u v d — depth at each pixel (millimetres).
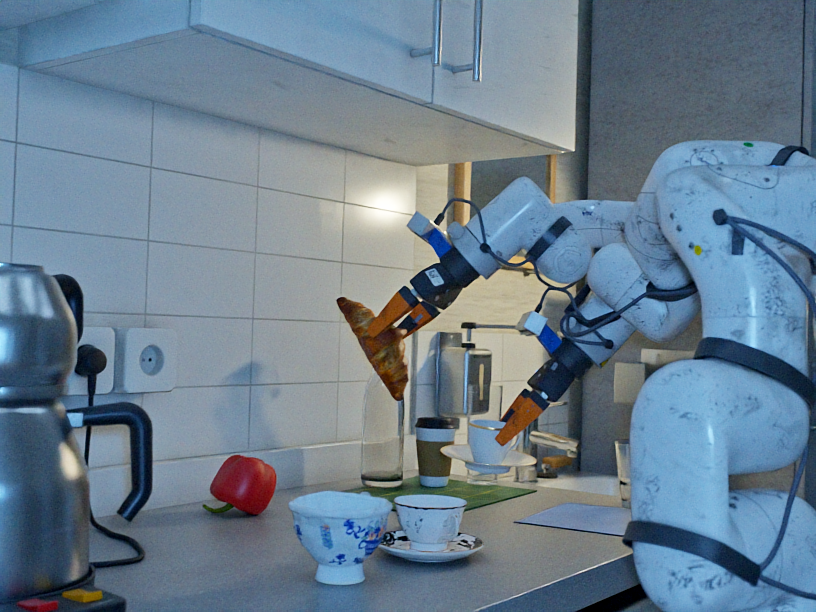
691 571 761
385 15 1248
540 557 1127
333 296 1662
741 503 803
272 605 899
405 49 1281
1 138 1189
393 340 1333
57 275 947
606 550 1174
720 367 798
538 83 1550
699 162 989
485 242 1298
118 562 1022
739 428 771
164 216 1382
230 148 1478
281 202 1563
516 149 1638
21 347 816
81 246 1277
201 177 1434
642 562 801
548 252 1313
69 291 957
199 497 1412
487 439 1299
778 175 891
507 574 1042
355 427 1709
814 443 2077
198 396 1433
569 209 1418
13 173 1201
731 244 830
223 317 1469
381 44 1243
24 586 801
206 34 1044
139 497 911
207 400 1446
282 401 1568
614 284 1237
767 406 792
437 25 1265
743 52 2132
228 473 1306
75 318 968
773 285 821
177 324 1401
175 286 1398
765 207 878
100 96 1298
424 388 1866
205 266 1441
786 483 2042
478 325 1889
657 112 2244
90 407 900
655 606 1219
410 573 1034
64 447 850
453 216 1951
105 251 1306
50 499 820
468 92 1397
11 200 1200
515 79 1496
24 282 836
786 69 2076
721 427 761
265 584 971
